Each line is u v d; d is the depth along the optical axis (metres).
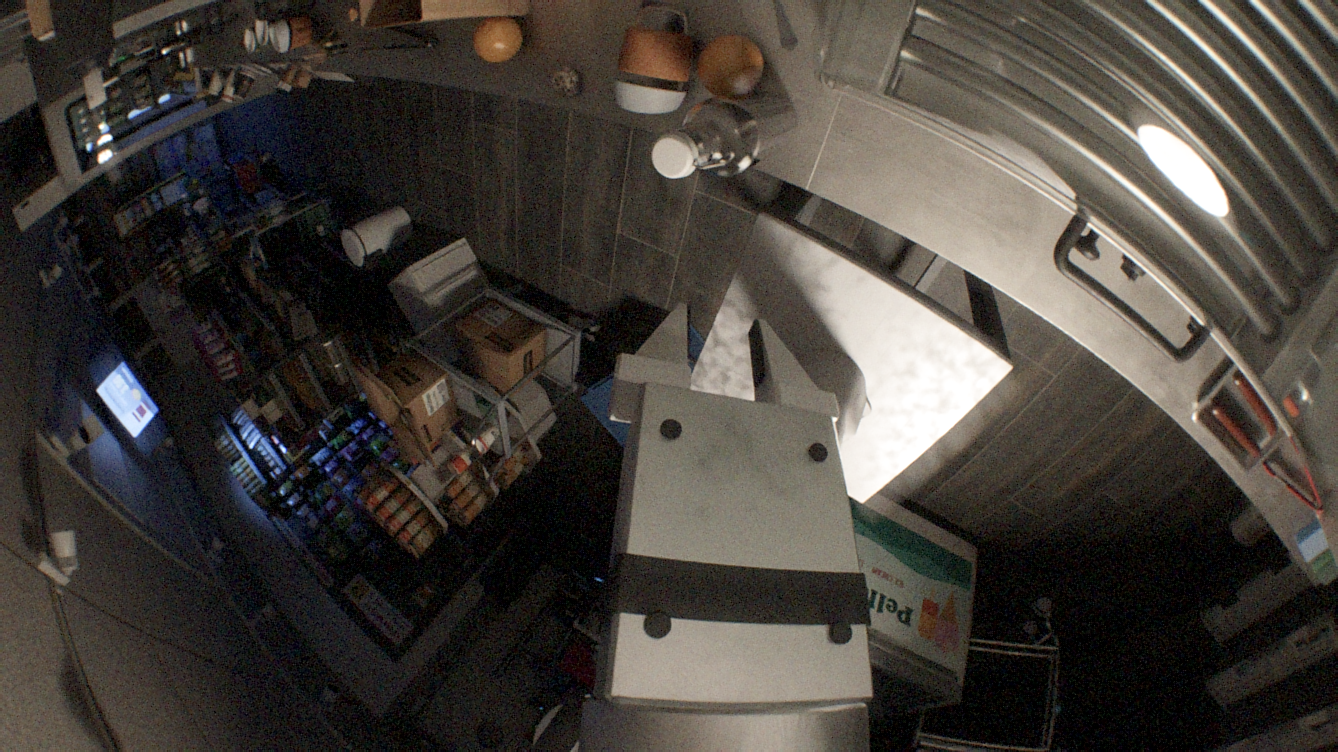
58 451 0.898
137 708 0.566
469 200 2.174
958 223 0.419
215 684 1.196
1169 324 0.310
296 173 3.078
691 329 1.946
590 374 2.404
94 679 0.448
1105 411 1.129
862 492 0.813
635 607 0.089
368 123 2.197
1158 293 0.305
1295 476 0.195
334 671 3.050
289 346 2.387
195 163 3.659
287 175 3.204
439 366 1.827
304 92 2.333
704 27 0.425
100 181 2.429
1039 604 1.702
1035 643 1.621
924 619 1.438
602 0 0.451
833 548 0.107
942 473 1.696
